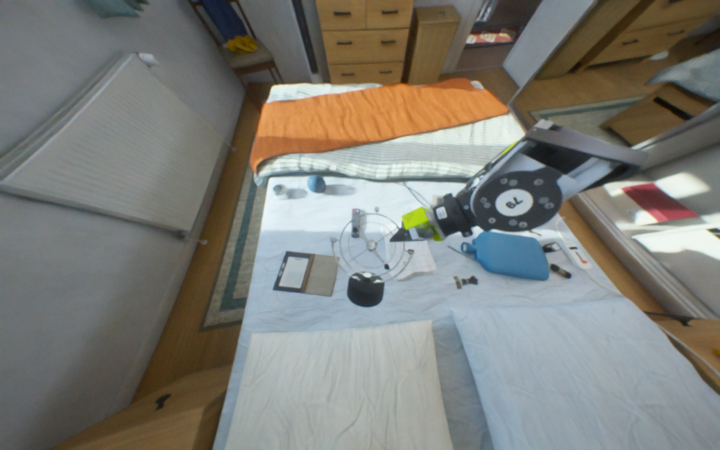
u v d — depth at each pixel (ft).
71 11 3.092
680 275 3.752
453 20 5.377
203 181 4.268
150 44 3.987
